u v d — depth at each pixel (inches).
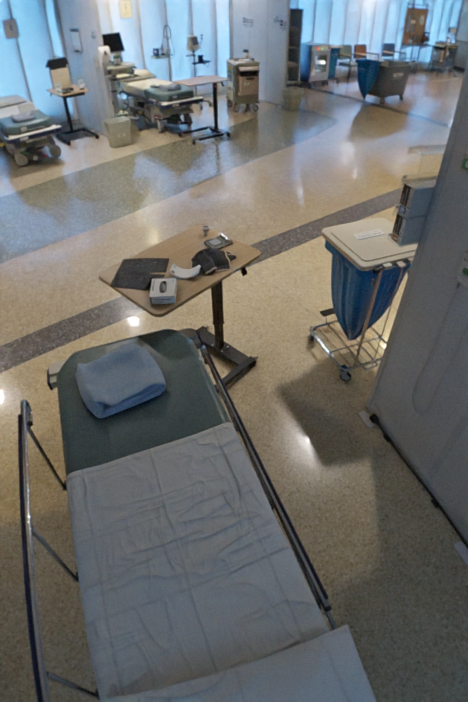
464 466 73.11
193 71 329.28
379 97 354.04
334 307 106.56
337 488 85.89
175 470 57.33
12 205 192.02
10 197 199.36
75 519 52.05
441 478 80.30
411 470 88.21
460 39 490.73
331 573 73.40
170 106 249.91
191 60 322.73
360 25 398.50
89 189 202.47
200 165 223.57
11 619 66.90
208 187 201.04
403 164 225.16
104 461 58.50
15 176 221.00
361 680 35.75
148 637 42.19
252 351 116.34
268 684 35.13
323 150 240.94
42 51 257.10
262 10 291.64
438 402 76.14
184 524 51.72
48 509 82.67
